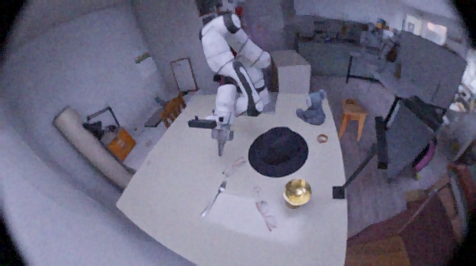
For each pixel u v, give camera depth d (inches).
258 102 22.90
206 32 20.13
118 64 49.02
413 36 37.25
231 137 23.00
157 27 54.16
